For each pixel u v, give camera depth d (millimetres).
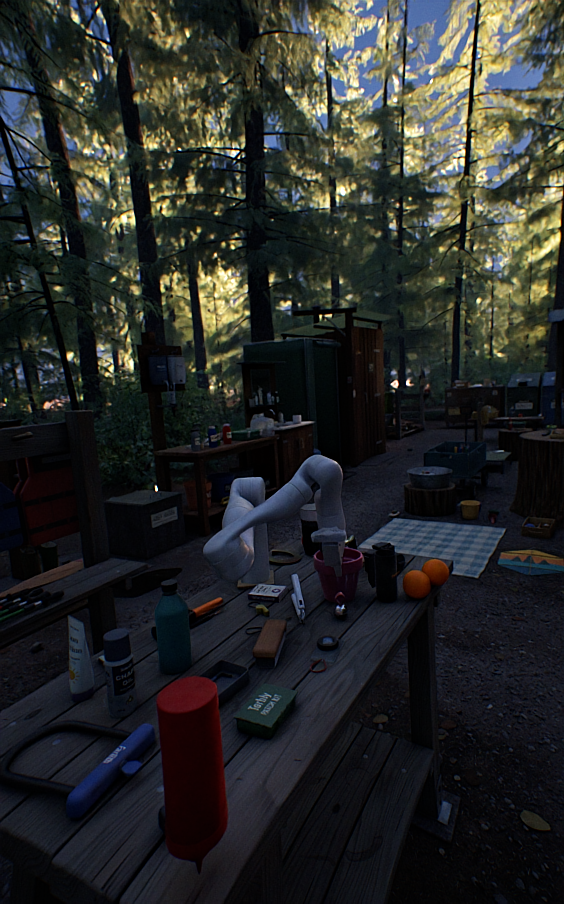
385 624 1331
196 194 13252
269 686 1046
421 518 5015
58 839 796
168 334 29767
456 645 2697
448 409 12284
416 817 1707
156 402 4934
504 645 2679
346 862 1320
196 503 4955
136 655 1255
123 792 853
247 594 1560
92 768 909
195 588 3618
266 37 12561
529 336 26027
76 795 814
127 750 892
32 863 802
